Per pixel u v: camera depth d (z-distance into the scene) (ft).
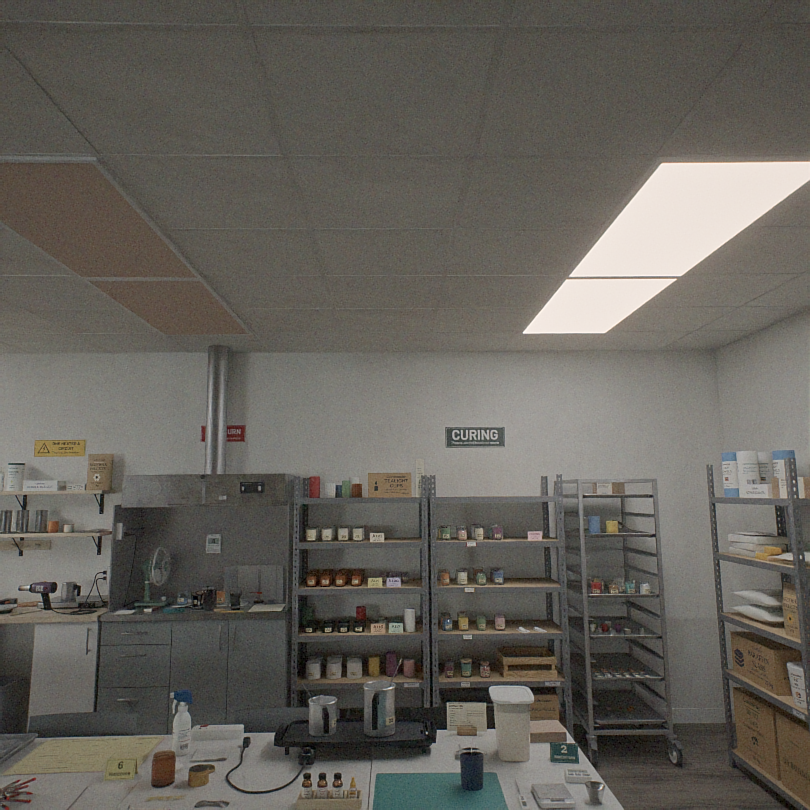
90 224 8.901
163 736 8.561
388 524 16.630
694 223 9.028
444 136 6.841
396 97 6.165
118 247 9.726
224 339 15.711
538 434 16.990
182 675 14.204
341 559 16.499
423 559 14.888
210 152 7.130
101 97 6.152
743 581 16.080
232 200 8.289
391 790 6.947
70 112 6.391
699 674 16.266
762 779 12.445
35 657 14.211
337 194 8.139
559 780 7.176
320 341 15.990
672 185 7.900
